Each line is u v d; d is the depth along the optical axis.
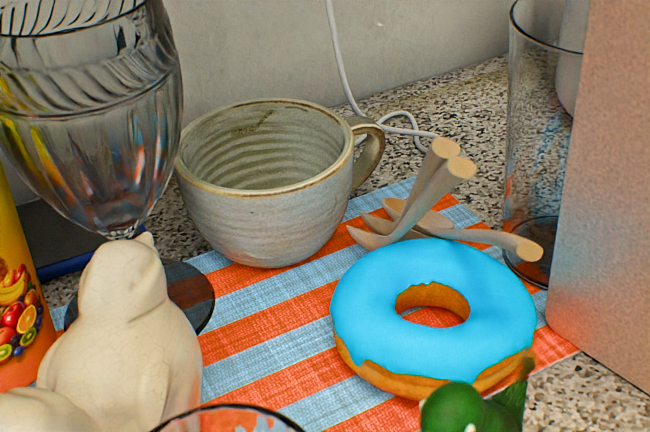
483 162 0.559
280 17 0.572
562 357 0.417
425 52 0.645
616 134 0.346
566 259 0.401
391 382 0.390
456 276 0.424
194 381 0.364
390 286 0.420
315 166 0.512
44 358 0.351
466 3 0.638
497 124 0.595
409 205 0.416
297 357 0.427
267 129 0.512
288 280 0.474
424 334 0.384
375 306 0.403
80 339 0.342
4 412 0.284
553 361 0.416
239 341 0.438
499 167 0.553
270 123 0.510
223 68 0.572
